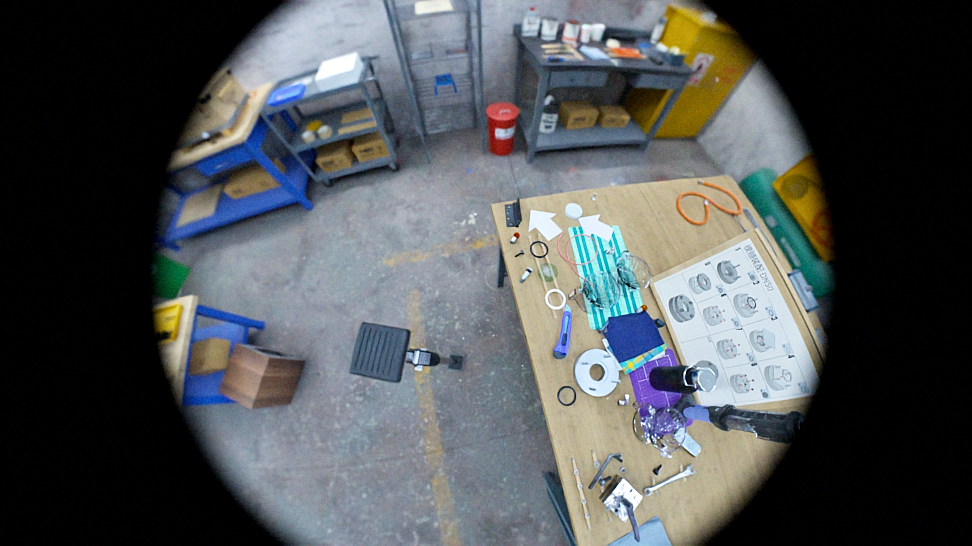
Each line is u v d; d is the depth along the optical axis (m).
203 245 1.709
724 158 2.064
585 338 0.677
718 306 0.563
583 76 1.378
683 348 0.638
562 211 0.854
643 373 0.632
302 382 1.312
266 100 1.220
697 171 2.093
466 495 1.106
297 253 1.673
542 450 1.203
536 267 0.765
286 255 1.666
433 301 1.539
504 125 1.771
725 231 0.841
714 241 0.819
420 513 1.060
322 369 1.350
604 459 0.548
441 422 1.258
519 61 1.670
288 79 1.342
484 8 1.335
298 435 1.186
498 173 1.984
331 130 1.559
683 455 0.540
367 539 0.986
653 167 2.077
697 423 0.573
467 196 1.881
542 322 0.695
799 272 0.685
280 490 1.050
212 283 1.562
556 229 0.822
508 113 1.736
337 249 1.687
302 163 1.594
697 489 0.501
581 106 1.920
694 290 0.620
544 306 0.714
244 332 1.275
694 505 0.484
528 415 1.278
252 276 1.592
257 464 1.095
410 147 2.123
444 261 1.653
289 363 1.200
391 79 1.649
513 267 0.764
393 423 1.247
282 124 1.673
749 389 0.481
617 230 0.824
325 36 1.239
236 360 1.039
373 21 1.253
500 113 1.716
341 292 1.554
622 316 0.697
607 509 0.491
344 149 1.749
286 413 1.231
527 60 1.595
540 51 1.341
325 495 1.065
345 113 1.622
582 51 1.372
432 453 1.191
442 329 1.469
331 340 1.424
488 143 2.141
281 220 1.801
